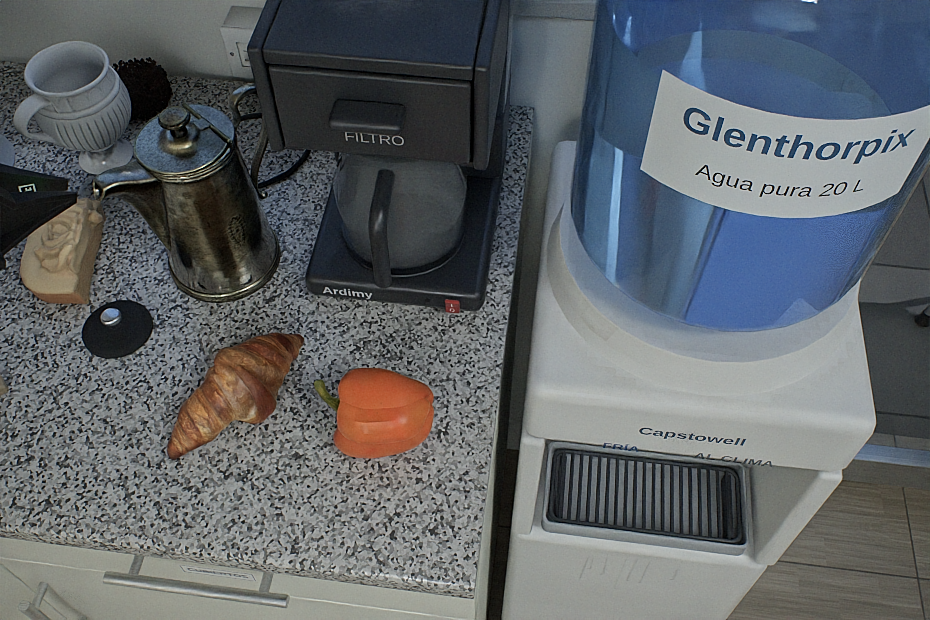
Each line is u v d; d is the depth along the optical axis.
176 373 0.853
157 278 0.919
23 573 0.959
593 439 0.851
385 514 0.769
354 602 0.886
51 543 0.779
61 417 0.826
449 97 0.661
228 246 0.848
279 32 0.660
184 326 0.884
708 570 1.079
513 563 1.157
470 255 0.890
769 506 1.009
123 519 0.768
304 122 0.701
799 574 1.650
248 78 1.111
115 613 1.044
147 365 0.858
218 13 1.036
